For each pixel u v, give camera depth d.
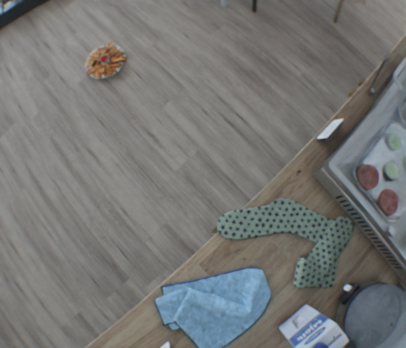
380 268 0.643
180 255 1.529
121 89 1.724
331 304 0.629
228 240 0.665
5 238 1.542
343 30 1.822
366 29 1.832
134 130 1.669
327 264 0.642
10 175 1.623
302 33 1.807
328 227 0.664
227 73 1.739
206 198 1.588
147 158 1.635
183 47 1.781
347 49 1.786
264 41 1.789
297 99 1.702
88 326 1.444
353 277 0.641
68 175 1.620
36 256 1.523
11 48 1.832
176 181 1.608
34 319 1.442
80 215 1.573
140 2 1.874
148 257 1.527
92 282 1.497
